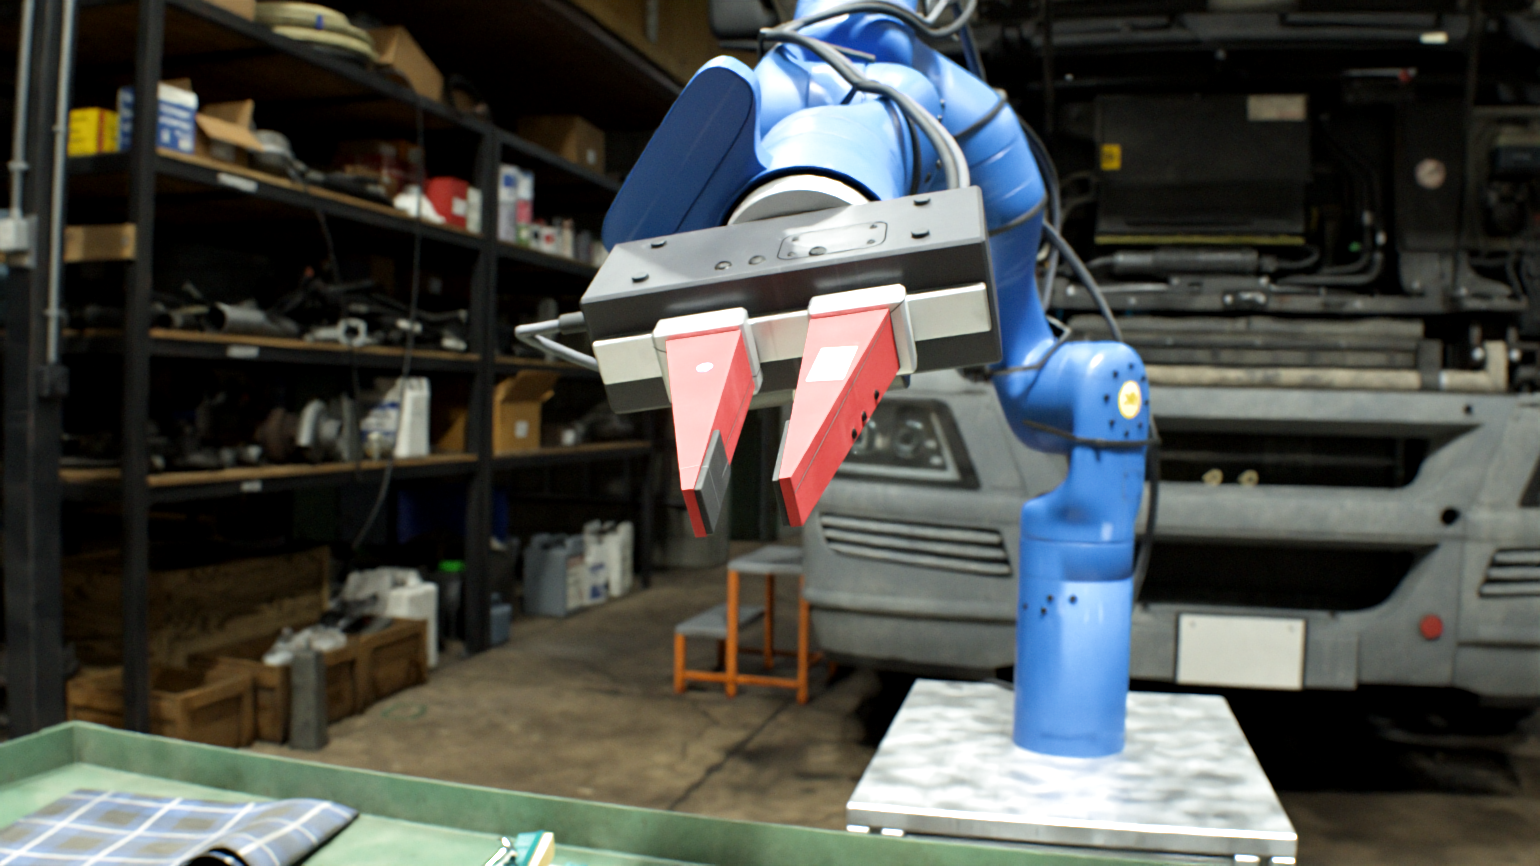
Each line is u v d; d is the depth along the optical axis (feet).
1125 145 11.018
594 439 22.129
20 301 9.290
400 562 19.159
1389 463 10.613
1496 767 11.804
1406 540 9.880
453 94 18.168
